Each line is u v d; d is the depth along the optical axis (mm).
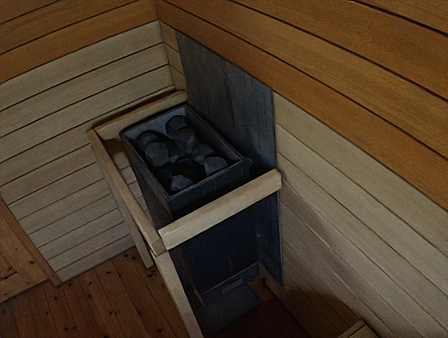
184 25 1236
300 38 759
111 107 1523
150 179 1151
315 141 885
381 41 581
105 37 1357
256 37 900
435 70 515
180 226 997
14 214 1536
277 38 828
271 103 969
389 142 671
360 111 704
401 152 654
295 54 800
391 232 776
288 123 955
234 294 1717
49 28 1234
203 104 1389
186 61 1343
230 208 1055
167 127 1345
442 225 634
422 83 547
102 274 1889
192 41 1218
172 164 1329
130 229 1688
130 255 1957
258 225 1452
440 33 481
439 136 562
